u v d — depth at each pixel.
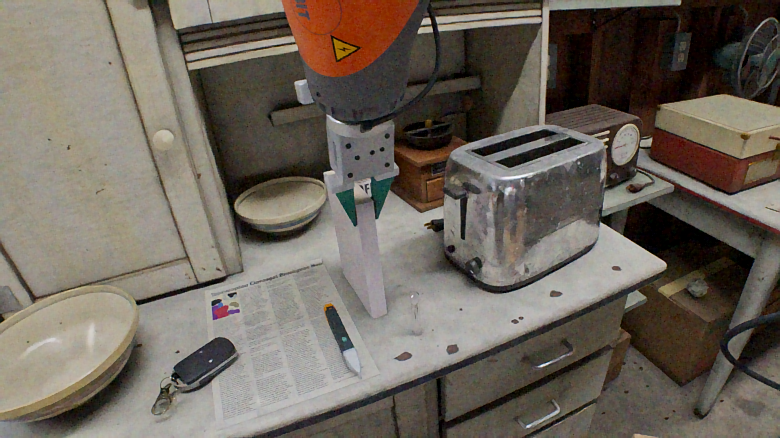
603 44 1.355
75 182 0.581
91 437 0.474
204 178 0.670
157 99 0.576
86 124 0.556
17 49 0.488
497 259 0.634
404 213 0.911
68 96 0.532
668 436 1.247
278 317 0.654
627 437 1.265
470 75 1.079
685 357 1.356
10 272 0.586
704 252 1.565
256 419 0.494
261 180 1.008
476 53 1.025
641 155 1.302
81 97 0.540
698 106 1.162
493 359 0.668
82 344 0.594
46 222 0.585
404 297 0.677
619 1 0.883
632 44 1.404
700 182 1.116
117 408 0.511
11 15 0.472
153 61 0.553
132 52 0.538
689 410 1.316
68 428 0.486
